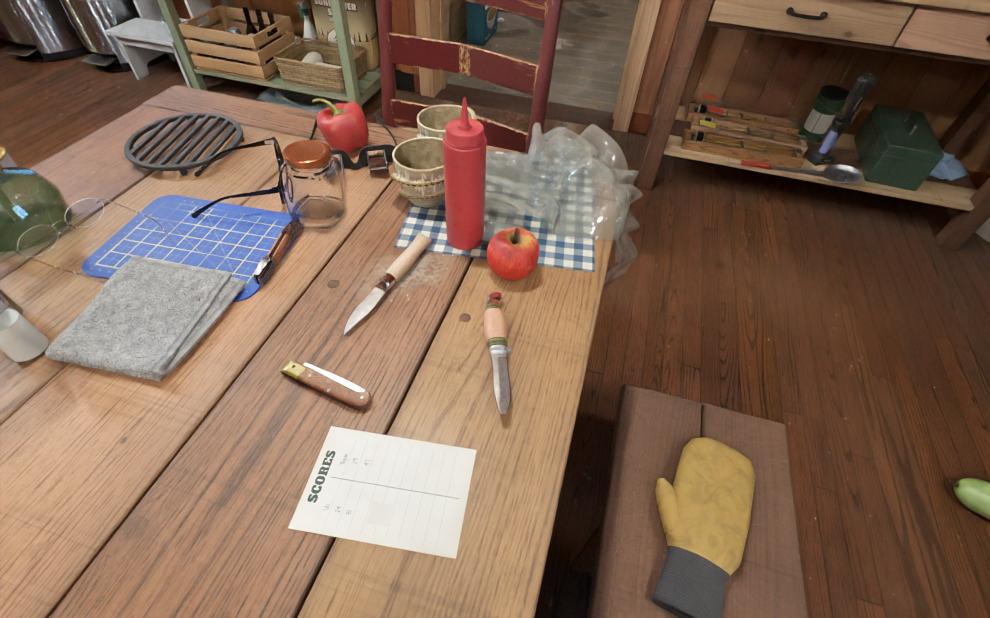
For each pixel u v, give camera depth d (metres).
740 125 2.094
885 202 2.147
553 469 0.478
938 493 1.264
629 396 0.899
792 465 1.300
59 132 2.261
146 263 0.618
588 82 2.856
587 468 1.271
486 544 0.429
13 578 0.397
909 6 1.461
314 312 0.601
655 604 0.675
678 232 1.947
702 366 1.507
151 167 0.765
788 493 0.788
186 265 0.620
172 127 0.846
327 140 0.812
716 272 1.798
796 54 2.049
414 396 0.526
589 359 1.508
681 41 1.704
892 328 1.646
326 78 2.292
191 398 0.514
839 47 1.990
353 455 0.479
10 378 0.522
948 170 1.929
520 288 0.642
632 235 1.922
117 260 0.644
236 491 0.452
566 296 0.636
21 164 2.078
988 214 1.809
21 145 2.176
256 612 0.389
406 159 0.746
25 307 0.588
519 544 0.430
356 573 0.410
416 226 0.718
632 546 0.725
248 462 0.471
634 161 2.292
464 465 0.476
